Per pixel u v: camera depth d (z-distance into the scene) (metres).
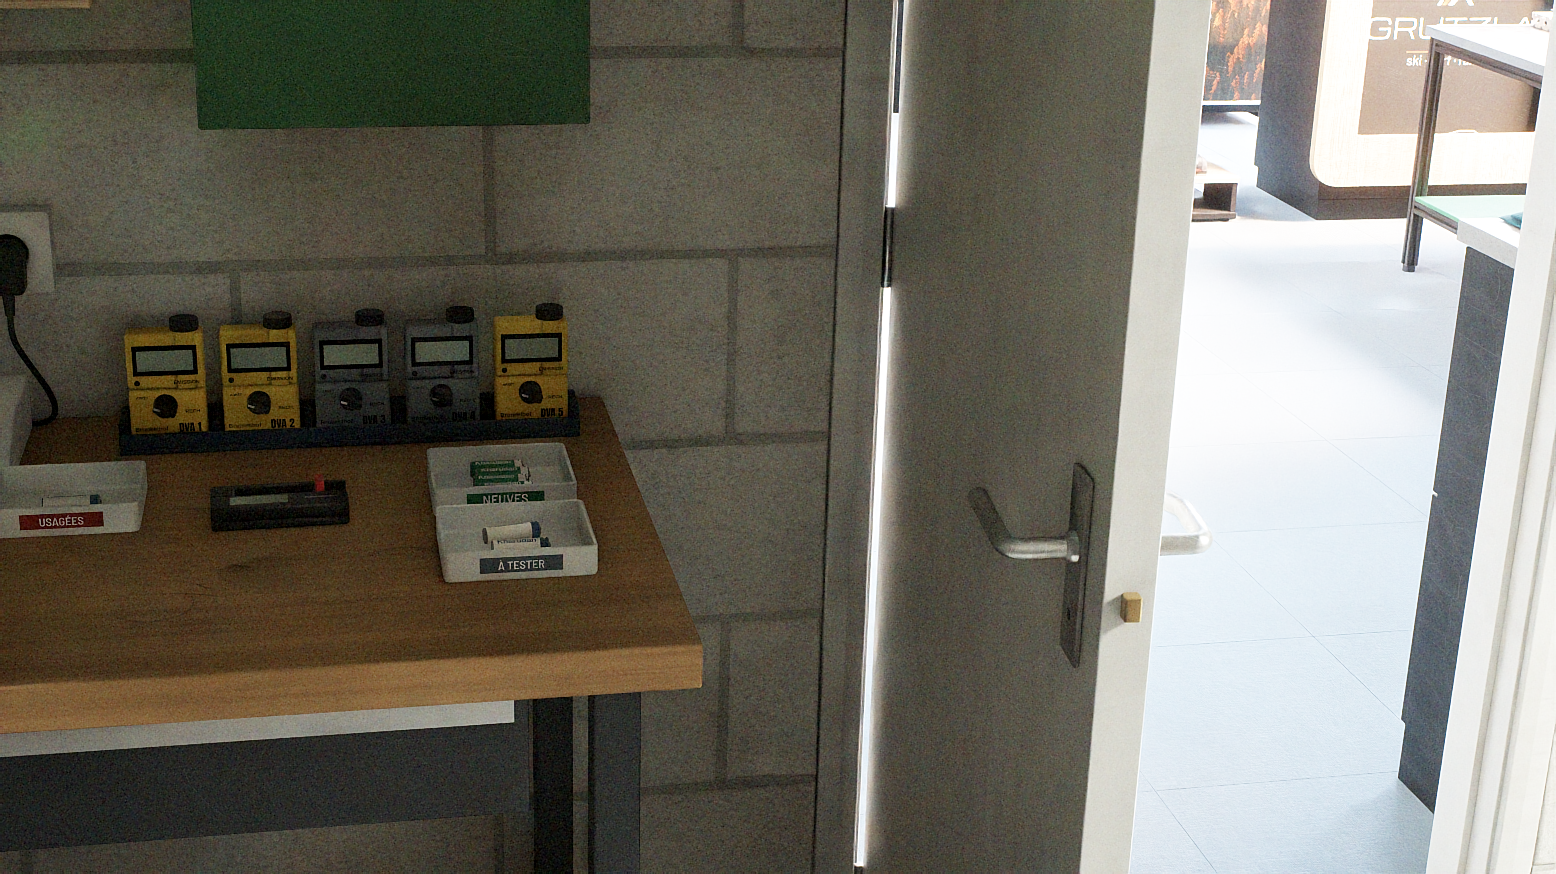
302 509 1.903
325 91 1.962
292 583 1.792
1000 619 1.852
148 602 1.749
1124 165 1.475
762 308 2.286
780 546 2.383
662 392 2.294
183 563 1.826
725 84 2.197
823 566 2.404
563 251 2.222
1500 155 6.924
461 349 2.109
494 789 1.777
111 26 2.058
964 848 2.008
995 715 1.877
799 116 2.224
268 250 2.159
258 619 1.724
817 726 2.471
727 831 2.491
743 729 2.450
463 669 1.670
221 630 1.702
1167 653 3.825
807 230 2.267
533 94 2.001
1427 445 4.916
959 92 1.970
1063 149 1.627
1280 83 7.165
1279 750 3.488
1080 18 1.575
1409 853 3.190
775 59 2.199
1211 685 3.707
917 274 2.173
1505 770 2.706
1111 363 1.514
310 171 2.142
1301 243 6.666
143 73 2.078
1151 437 1.509
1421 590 3.314
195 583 1.787
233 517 1.890
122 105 2.084
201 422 2.082
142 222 2.125
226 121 1.953
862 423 2.355
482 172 2.178
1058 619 1.666
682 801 2.466
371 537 1.891
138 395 2.061
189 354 2.056
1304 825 3.260
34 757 1.686
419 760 1.754
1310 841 3.215
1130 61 1.457
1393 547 4.326
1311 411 5.124
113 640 1.680
